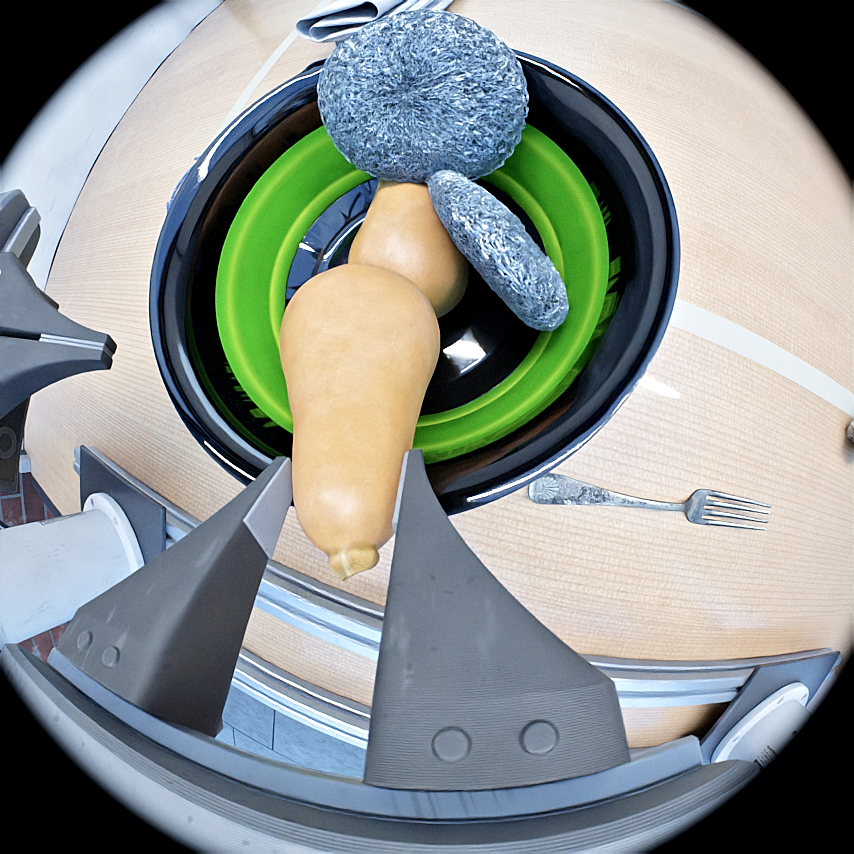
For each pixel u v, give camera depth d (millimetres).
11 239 56
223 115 258
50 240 325
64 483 314
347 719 203
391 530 86
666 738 173
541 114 118
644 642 186
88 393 293
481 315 202
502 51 89
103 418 284
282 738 1244
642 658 185
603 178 113
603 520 194
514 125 121
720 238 172
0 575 92
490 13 199
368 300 108
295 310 112
